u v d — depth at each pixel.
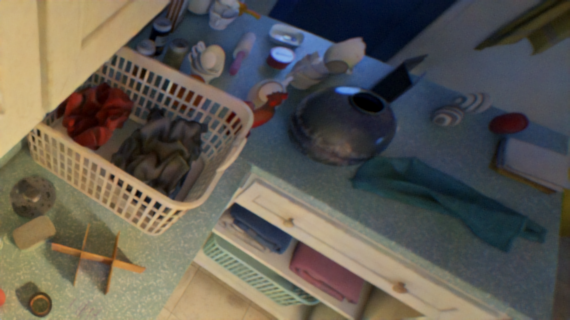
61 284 0.769
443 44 1.750
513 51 1.613
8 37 0.232
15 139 0.329
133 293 0.758
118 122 0.814
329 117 0.812
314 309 1.454
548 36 1.447
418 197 0.855
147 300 0.750
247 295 1.513
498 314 0.797
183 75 0.791
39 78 0.298
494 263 0.789
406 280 0.883
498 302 0.753
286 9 2.102
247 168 0.922
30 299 0.734
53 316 0.735
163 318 1.579
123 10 0.357
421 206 0.847
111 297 0.754
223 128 0.991
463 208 0.826
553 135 0.974
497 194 0.879
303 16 2.073
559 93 1.613
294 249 1.300
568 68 1.542
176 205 0.622
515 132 0.951
